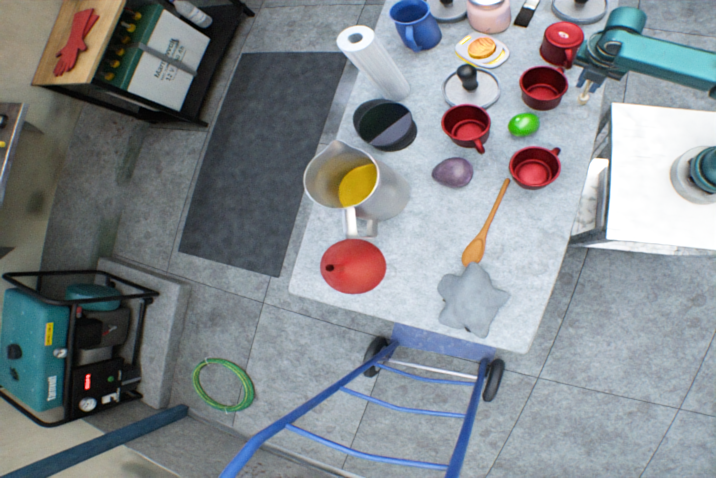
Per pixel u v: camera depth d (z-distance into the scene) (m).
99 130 1.837
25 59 1.364
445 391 1.600
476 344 1.559
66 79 1.326
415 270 0.834
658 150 0.772
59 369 1.494
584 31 0.717
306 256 0.910
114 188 2.061
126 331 1.914
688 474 1.268
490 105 0.775
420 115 0.832
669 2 1.295
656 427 1.323
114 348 2.060
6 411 1.546
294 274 0.919
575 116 0.732
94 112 1.767
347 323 1.734
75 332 1.549
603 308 1.416
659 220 0.775
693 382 1.287
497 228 0.784
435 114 0.822
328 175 0.784
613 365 1.395
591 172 1.298
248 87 1.904
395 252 0.847
